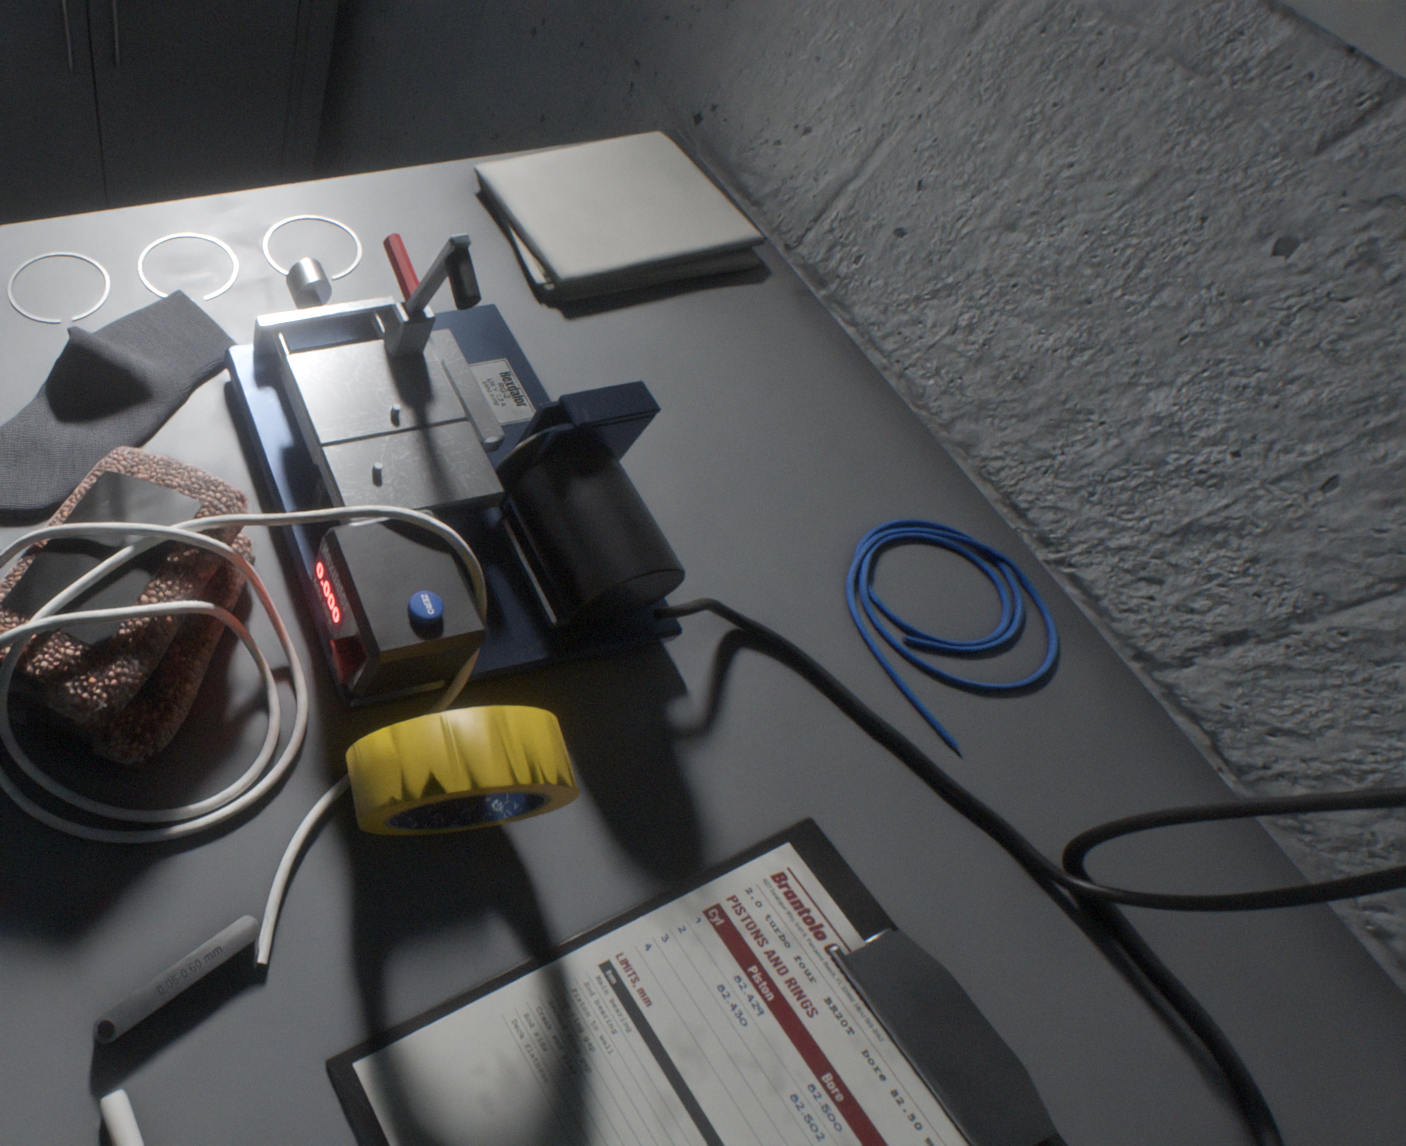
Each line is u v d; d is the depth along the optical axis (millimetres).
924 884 422
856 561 506
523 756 341
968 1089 370
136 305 615
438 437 468
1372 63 355
